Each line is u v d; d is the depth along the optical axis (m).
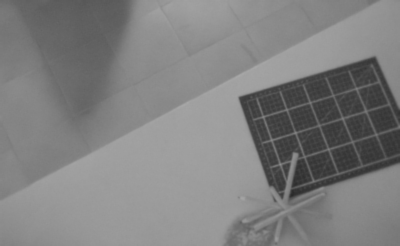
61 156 1.374
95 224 0.583
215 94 0.631
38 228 0.583
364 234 0.574
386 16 0.661
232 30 1.486
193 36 1.482
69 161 1.369
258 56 1.458
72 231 0.581
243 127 0.617
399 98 0.625
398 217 0.579
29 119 1.410
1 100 1.429
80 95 1.429
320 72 0.638
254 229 0.512
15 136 1.395
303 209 0.561
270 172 0.596
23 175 1.359
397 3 0.667
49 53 1.473
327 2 1.510
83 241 0.577
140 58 1.462
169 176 0.599
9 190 1.347
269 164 0.599
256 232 0.576
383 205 0.584
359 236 0.574
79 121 1.405
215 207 0.587
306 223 0.579
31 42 1.485
